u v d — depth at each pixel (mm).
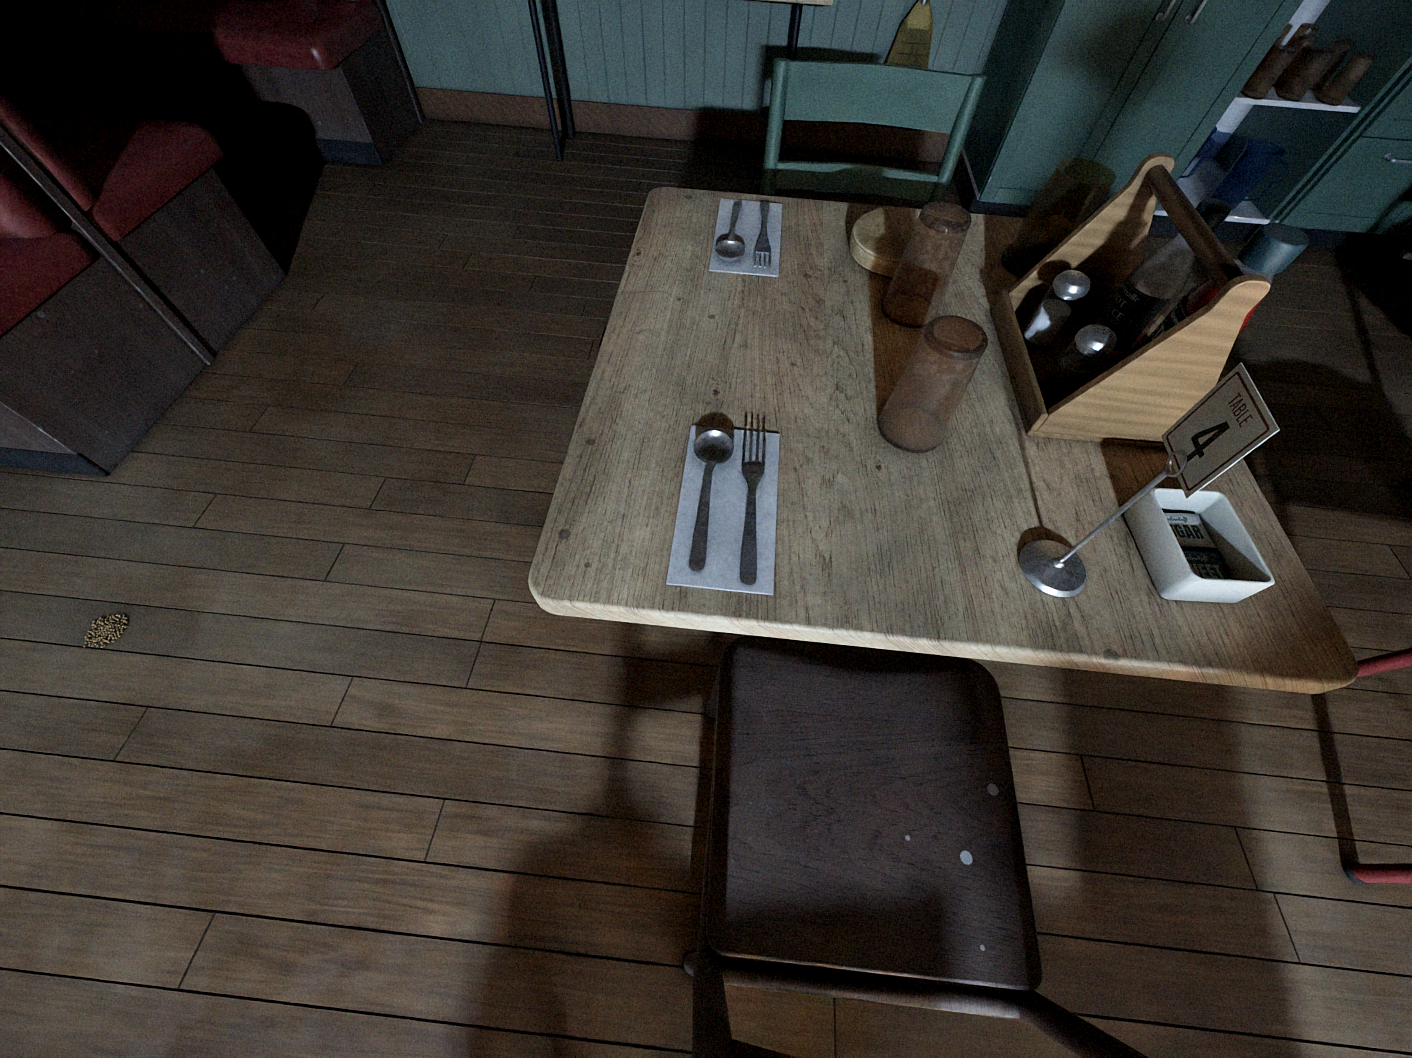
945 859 642
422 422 1590
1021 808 1093
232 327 1756
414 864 1006
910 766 696
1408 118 1855
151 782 1063
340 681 1180
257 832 1024
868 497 563
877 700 740
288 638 1228
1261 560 488
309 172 2331
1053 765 1139
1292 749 1175
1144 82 1837
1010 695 1216
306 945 937
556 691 1185
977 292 763
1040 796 1106
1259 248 479
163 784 1062
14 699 1136
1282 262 476
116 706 1136
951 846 649
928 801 675
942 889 625
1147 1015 927
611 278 2001
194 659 1197
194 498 1420
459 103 2574
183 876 984
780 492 562
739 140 2591
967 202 2315
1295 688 487
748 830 651
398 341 1775
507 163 2435
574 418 1620
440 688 1180
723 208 856
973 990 606
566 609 496
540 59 2162
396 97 2423
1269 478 1590
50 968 909
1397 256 2173
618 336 685
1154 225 2274
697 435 597
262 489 1443
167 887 974
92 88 2235
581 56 2387
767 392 641
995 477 583
